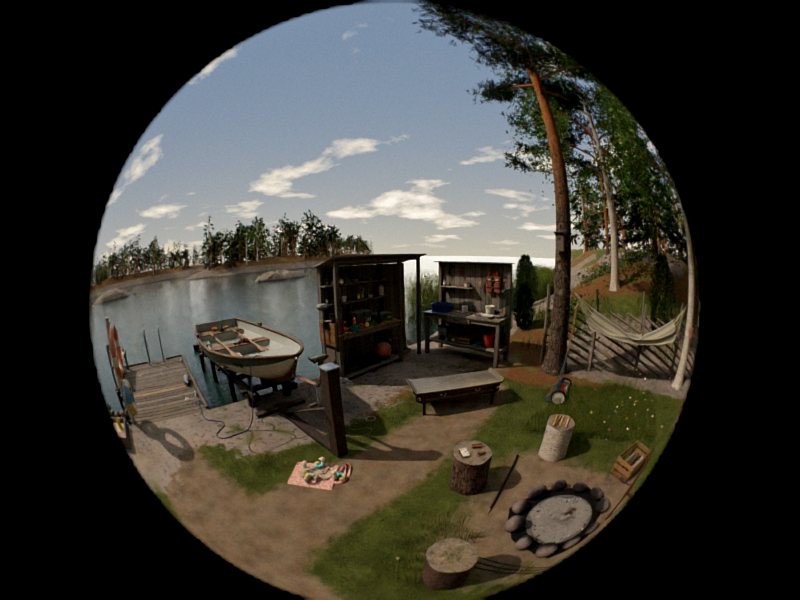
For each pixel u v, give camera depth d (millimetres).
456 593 919
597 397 3279
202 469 2078
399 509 1958
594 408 2980
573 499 1632
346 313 5082
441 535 1623
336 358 4524
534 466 2292
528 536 1310
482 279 5517
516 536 1438
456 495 2084
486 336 5160
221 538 1194
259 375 3370
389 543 1565
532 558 1106
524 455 2504
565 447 2264
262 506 1816
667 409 2201
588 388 3654
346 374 4751
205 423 2983
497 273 5210
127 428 1985
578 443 2462
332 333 4408
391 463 2608
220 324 5793
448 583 972
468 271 5700
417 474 2423
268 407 3659
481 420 3320
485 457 2093
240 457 2466
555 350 4393
